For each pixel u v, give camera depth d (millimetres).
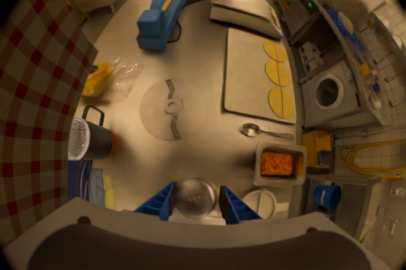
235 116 367
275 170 319
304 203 1362
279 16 1801
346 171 1188
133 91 331
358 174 987
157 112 329
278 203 347
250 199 341
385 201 486
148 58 348
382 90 624
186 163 331
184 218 303
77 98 116
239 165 352
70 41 73
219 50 389
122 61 334
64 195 96
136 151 315
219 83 372
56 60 65
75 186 244
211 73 372
